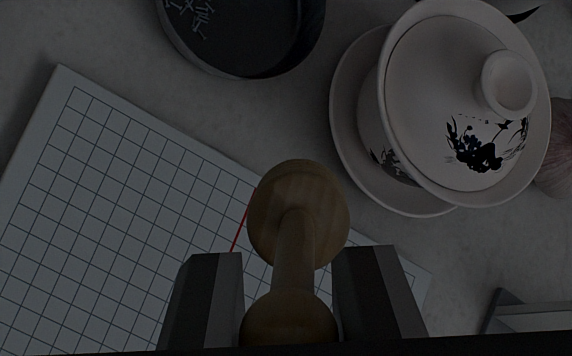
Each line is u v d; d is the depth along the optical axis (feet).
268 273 1.641
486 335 0.284
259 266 1.635
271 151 1.722
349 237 1.720
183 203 1.592
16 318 1.447
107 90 1.563
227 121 1.693
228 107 1.698
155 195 1.572
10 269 1.453
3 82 1.530
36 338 1.455
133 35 1.639
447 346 0.279
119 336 1.512
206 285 0.443
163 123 1.597
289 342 0.396
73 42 1.590
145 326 1.533
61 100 1.526
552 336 0.281
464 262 1.871
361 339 0.378
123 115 1.568
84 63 1.594
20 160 1.484
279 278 0.480
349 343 0.283
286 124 1.743
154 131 1.588
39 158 1.498
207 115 1.678
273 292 0.412
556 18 2.072
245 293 1.617
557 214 1.992
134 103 1.622
